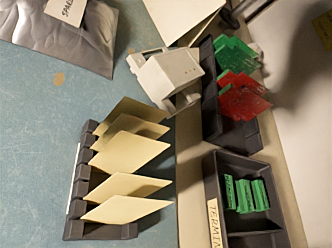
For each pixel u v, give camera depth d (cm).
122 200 12.9
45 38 20.3
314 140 44.4
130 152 17.1
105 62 25.4
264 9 72.4
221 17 62.2
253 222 29.6
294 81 53.8
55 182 16.1
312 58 52.9
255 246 27.3
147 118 19.0
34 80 18.8
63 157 17.5
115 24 29.9
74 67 22.7
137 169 20.4
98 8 25.6
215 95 34.8
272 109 54.9
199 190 26.9
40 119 17.6
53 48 21.0
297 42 58.1
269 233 29.2
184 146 29.1
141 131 17.7
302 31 58.4
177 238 21.2
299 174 43.4
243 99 36.1
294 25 61.3
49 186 15.6
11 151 14.9
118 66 27.6
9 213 13.2
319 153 42.5
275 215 31.6
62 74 21.3
